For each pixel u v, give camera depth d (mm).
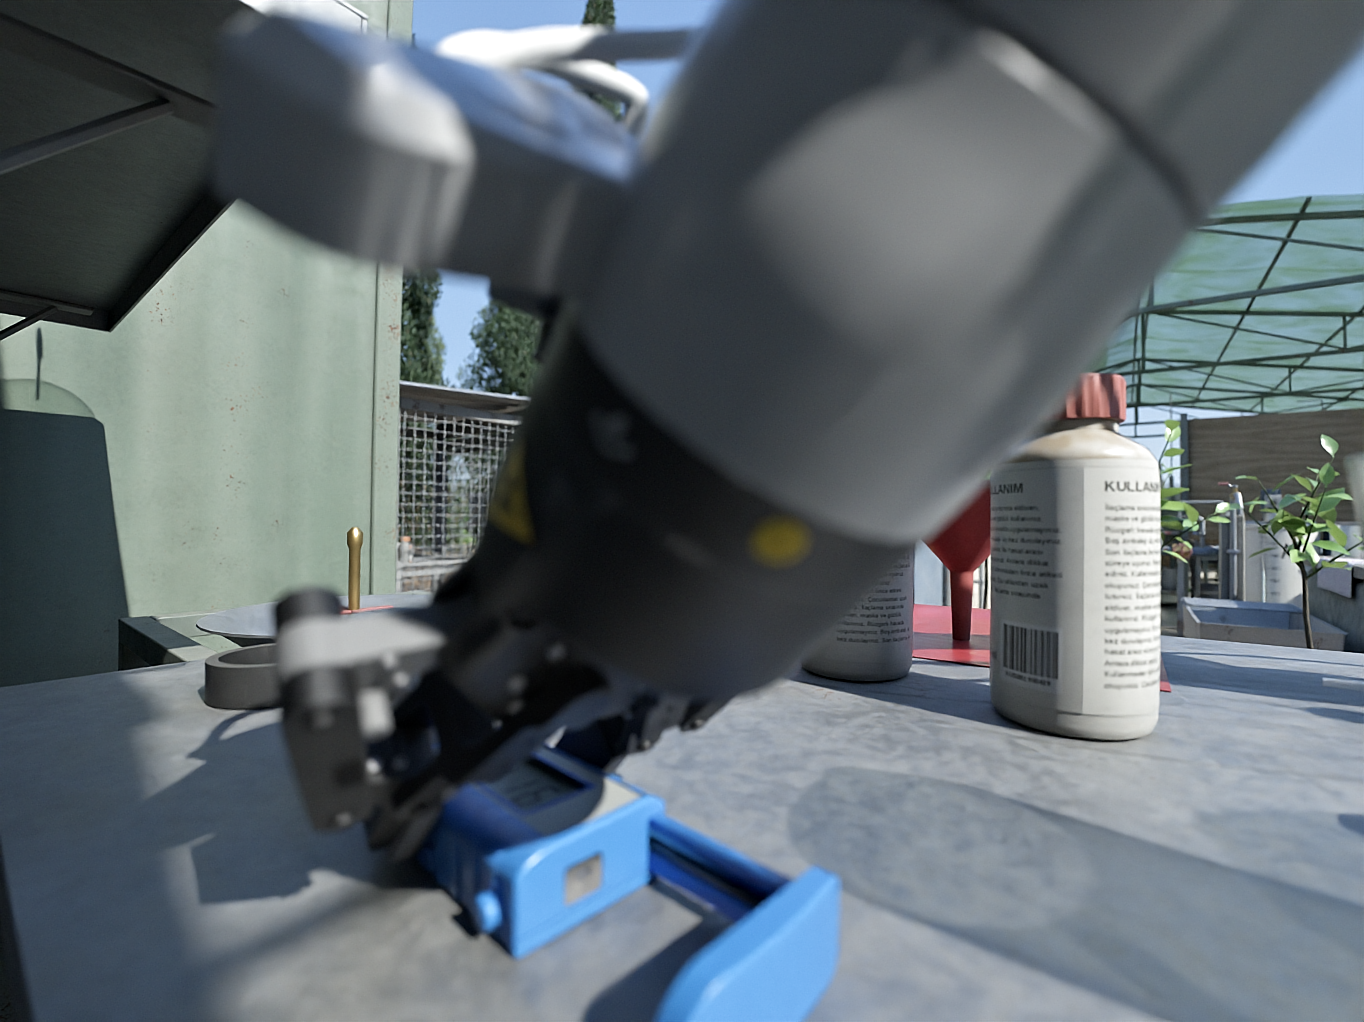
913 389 65
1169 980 128
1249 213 4903
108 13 281
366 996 124
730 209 63
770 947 110
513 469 98
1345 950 135
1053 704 280
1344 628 2300
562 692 121
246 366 957
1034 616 287
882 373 64
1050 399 73
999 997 125
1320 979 126
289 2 263
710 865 154
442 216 68
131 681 354
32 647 756
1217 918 148
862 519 77
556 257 82
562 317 92
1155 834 191
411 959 135
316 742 101
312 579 1056
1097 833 192
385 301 1134
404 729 148
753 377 68
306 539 1048
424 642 108
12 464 742
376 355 1123
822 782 233
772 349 66
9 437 740
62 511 781
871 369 64
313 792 113
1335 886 160
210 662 316
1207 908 153
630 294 74
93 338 806
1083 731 273
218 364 926
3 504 736
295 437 1034
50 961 128
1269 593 4222
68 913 145
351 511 1092
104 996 120
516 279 82
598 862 153
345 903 155
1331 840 184
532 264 81
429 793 138
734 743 273
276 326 992
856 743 274
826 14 56
